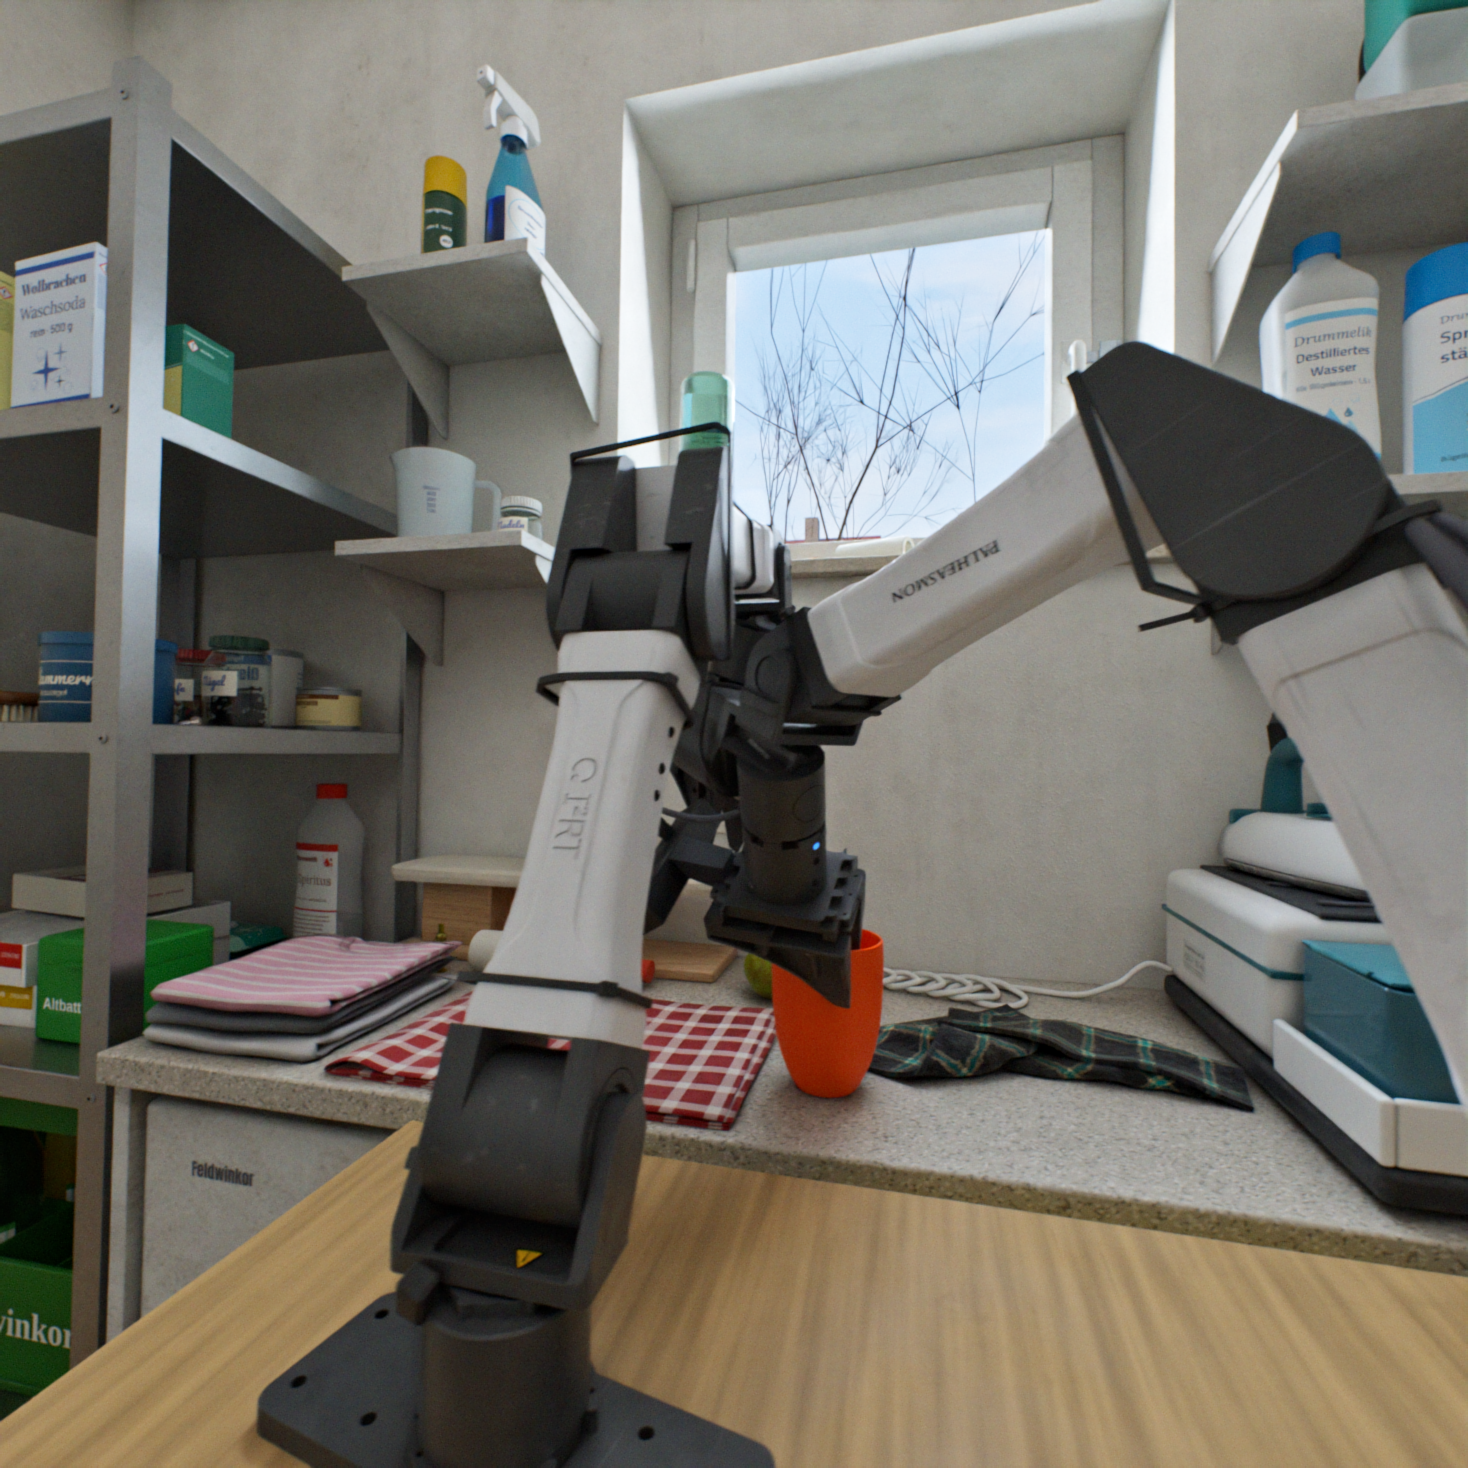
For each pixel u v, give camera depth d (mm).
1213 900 688
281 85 1193
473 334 1018
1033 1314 359
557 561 405
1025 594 359
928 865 928
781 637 448
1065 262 1090
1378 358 828
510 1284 265
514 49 1095
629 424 1082
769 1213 434
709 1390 314
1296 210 767
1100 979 879
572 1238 292
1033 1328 350
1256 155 862
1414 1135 432
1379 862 249
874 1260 395
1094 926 882
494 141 1099
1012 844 906
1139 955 870
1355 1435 297
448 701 1094
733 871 549
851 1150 502
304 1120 630
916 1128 532
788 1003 573
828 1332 346
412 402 1071
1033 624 906
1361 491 238
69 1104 685
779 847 481
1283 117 856
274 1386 301
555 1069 295
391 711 1116
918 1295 370
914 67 997
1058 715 897
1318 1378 324
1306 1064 520
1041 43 961
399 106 1139
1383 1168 440
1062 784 894
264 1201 626
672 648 373
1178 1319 357
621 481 427
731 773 507
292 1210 431
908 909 933
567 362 1062
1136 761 876
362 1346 322
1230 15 872
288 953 782
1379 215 772
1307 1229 430
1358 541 239
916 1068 623
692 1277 380
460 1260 272
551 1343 264
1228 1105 574
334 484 1150
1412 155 695
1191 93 880
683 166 1171
